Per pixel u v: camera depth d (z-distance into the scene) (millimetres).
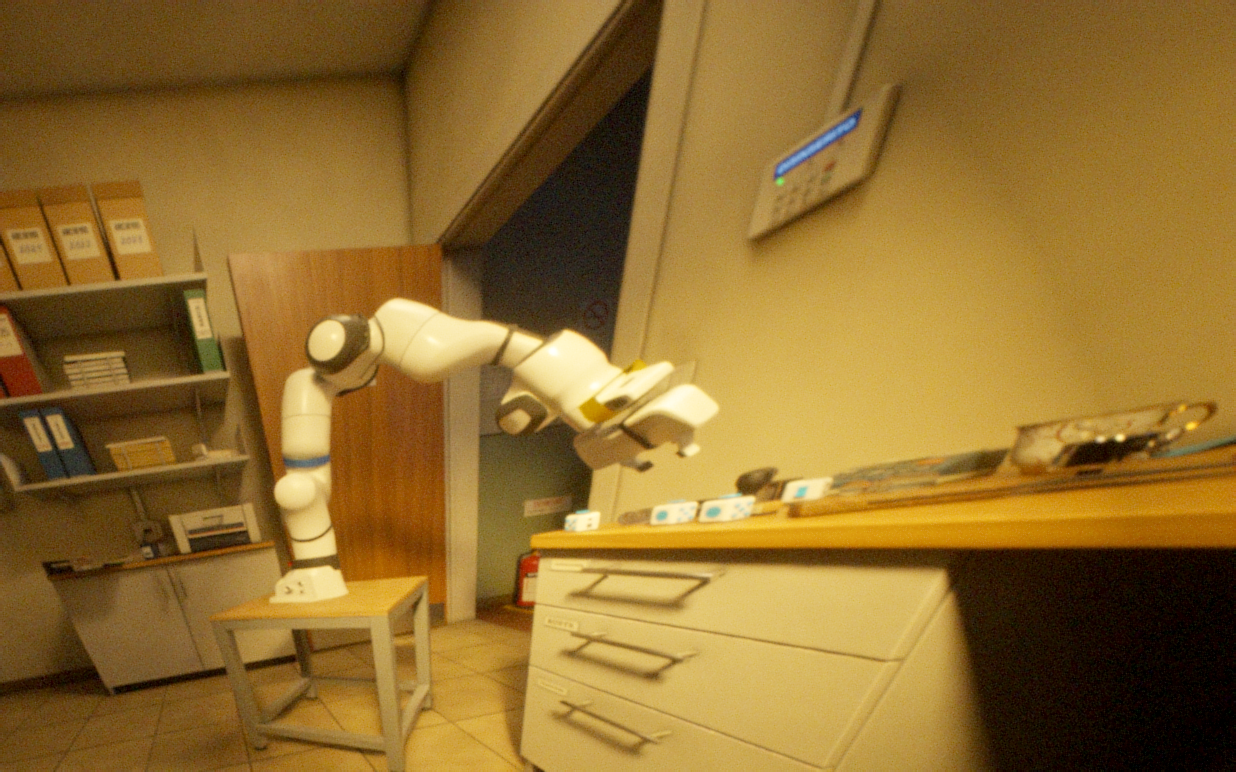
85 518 1980
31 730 1731
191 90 1405
